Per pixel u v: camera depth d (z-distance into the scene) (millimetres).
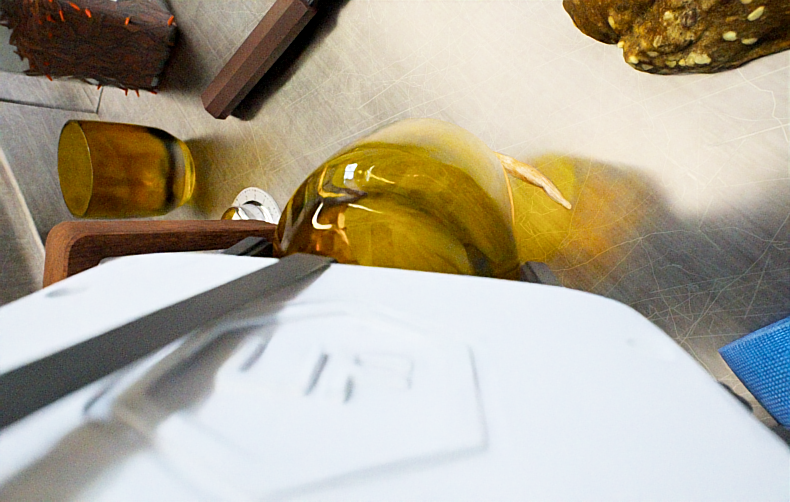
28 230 435
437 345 61
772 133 175
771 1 159
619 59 204
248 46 338
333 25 312
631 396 54
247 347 56
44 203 453
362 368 53
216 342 60
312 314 68
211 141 420
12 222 446
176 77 450
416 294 78
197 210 445
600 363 61
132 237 176
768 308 179
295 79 340
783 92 173
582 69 214
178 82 448
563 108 220
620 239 209
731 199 183
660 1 170
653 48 179
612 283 212
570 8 204
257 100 372
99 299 71
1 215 446
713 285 189
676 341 198
